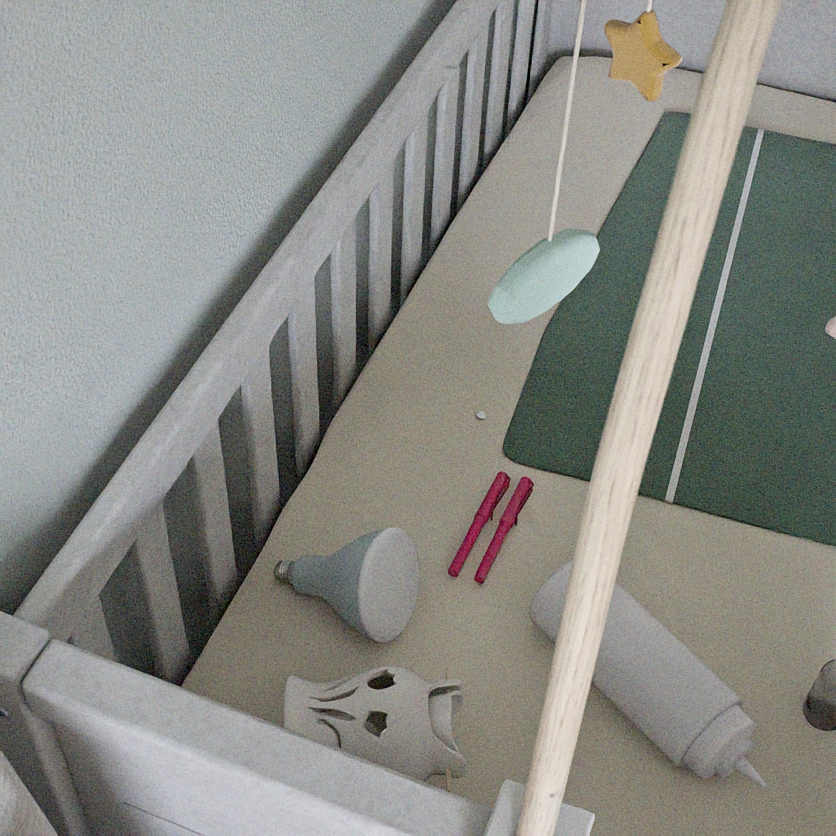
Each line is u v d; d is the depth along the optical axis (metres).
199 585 1.384
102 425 1.060
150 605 1.148
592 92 1.871
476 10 1.517
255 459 1.290
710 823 1.154
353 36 1.321
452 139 1.607
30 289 0.896
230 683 1.231
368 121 1.442
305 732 1.103
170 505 1.244
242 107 1.126
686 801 1.167
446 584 1.311
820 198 1.718
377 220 1.426
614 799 1.166
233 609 1.295
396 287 1.748
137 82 0.947
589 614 0.588
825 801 1.172
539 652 1.261
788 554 1.348
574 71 0.692
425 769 1.111
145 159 0.992
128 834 1.064
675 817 1.157
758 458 1.422
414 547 1.271
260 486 1.325
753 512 1.375
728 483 1.397
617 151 1.785
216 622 1.338
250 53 1.108
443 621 1.282
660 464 1.411
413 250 1.593
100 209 0.952
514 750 1.194
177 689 0.887
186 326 1.154
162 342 1.118
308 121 1.277
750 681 1.249
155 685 0.888
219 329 1.144
